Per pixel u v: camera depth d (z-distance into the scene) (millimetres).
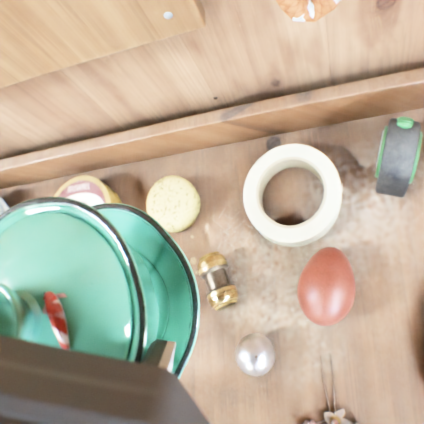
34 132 543
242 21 372
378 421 409
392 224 452
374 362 424
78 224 149
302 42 402
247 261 494
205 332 489
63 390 73
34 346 88
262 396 451
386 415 408
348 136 492
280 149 489
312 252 473
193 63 426
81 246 144
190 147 543
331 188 458
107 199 535
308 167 489
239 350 435
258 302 478
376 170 429
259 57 421
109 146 529
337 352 438
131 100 485
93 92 465
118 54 407
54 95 466
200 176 542
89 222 150
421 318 420
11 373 75
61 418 67
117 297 139
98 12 326
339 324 444
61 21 333
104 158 562
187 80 454
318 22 376
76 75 434
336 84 471
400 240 445
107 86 456
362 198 469
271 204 502
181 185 508
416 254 437
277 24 377
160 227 187
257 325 472
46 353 86
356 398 421
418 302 425
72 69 424
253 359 423
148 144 529
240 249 501
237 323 480
